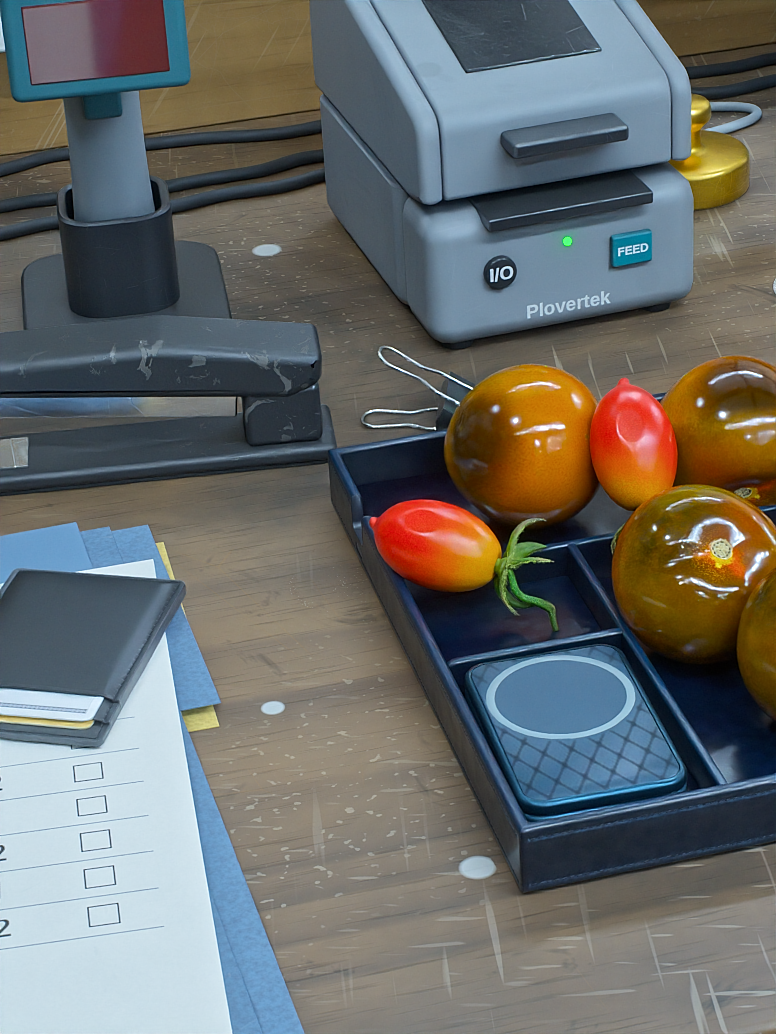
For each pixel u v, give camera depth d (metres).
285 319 1.138
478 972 0.754
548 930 0.769
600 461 0.908
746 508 0.860
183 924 0.765
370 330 1.123
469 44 1.086
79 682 0.865
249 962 0.756
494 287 1.080
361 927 0.775
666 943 0.761
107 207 1.116
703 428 0.915
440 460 0.991
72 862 0.794
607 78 1.071
